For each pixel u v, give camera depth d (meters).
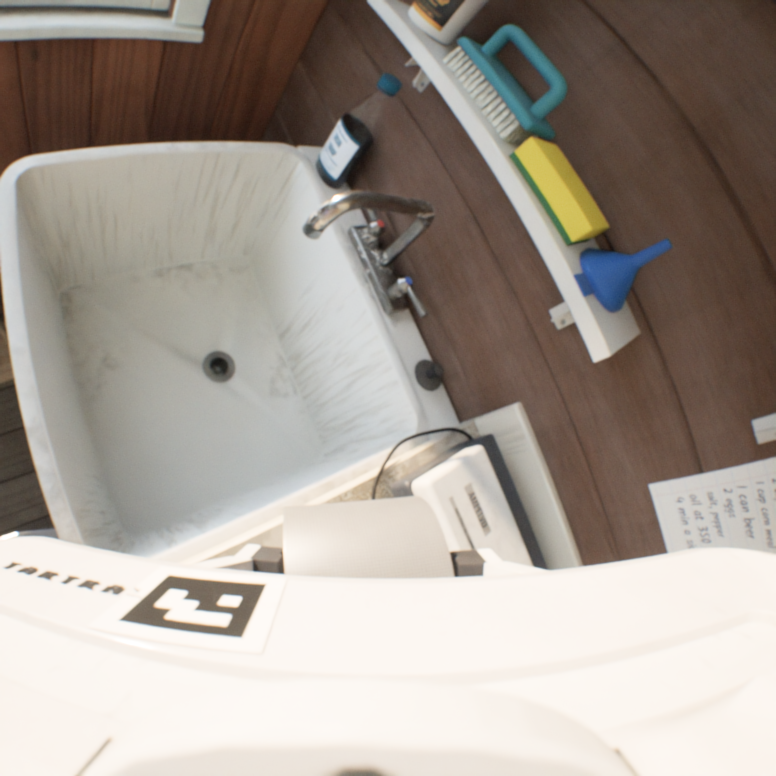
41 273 0.502
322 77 0.664
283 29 0.604
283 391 0.846
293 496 0.469
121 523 0.595
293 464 0.807
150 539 0.529
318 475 0.578
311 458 0.832
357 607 0.065
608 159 0.357
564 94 0.308
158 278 0.764
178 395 0.722
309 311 0.750
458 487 0.452
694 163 0.288
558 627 0.054
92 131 0.618
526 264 0.484
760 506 0.312
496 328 0.552
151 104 0.637
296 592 0.071
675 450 0.388
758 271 0.273
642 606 0.057
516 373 0.547
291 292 0.783
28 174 0.391
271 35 0.608
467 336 0.598
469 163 0.498
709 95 0.249
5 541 0.069
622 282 0.329
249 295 0.870
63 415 0.444
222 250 0.838
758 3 0.176
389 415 0.652
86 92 0.526
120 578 0.066
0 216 0.352
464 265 0.563
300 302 0.767
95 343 0.657
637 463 0.431
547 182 0.330
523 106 0.326
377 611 0.064
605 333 0.328
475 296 0.565
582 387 0.470
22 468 0.886
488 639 0.053
